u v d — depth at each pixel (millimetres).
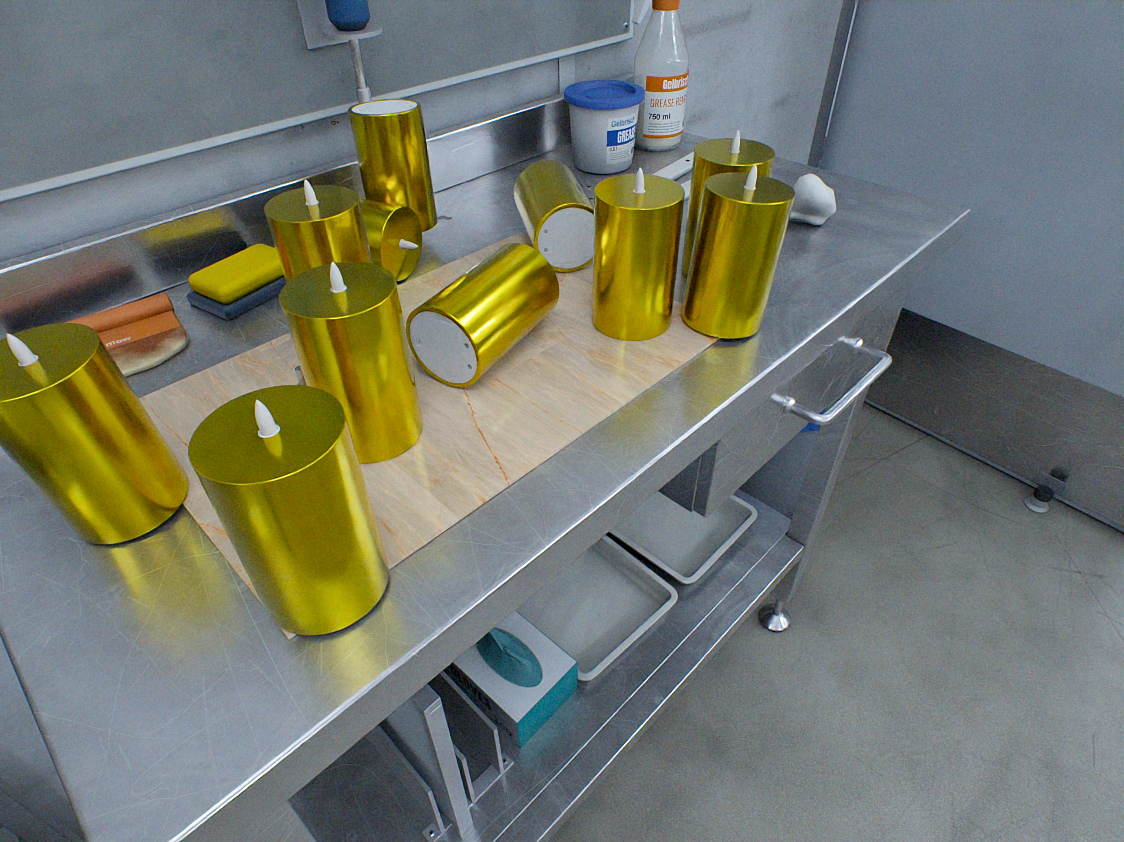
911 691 1279
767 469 1452
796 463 1449
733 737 1218
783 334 628
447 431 526
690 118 1253
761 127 1444
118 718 359
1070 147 1315
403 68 792
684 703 1267
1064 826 1101
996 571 1484
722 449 630
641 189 560
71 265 636
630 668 1032
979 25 1340
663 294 594
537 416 538
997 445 1685
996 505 1629
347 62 742
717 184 569
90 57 584
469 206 860
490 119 906
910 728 1226
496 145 930
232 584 424
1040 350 1516
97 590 422
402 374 475
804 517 1176
